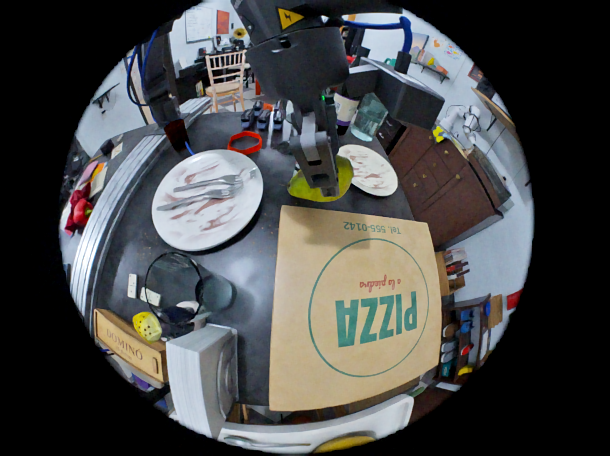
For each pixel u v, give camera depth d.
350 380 0.144
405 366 0.151
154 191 0.288
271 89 0.089
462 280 0.852
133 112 0.976
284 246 0.232
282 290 0.202
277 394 0.126
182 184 0.296
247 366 0.172
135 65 1.279
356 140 0.476
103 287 0.156
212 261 0.246
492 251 0.604
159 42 0.099
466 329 0.546
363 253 0.243
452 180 0.814
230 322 0.205
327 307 0.198
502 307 0.344
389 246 0.256
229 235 0.246
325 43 0.056
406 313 0.200
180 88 1.639
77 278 0.103
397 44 1.176
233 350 0.180
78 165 0.139
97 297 0.137
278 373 0.145
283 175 0.353
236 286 0.234
